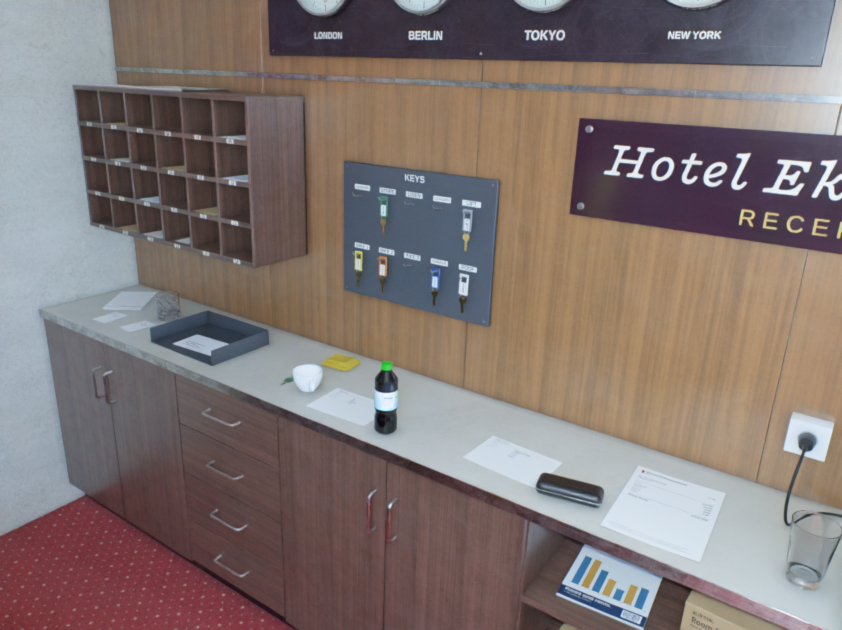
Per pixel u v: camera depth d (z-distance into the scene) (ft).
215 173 7.122
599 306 5.887
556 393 6.351
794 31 4.545
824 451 5.022
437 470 5.508
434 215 6.569
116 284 9.617
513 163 6.012
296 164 7.315
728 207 5.004
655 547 4.689
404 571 6.079
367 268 7.232
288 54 7.120
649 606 5.353
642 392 5.859
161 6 8.125
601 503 5.068
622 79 5.301
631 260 5.622
